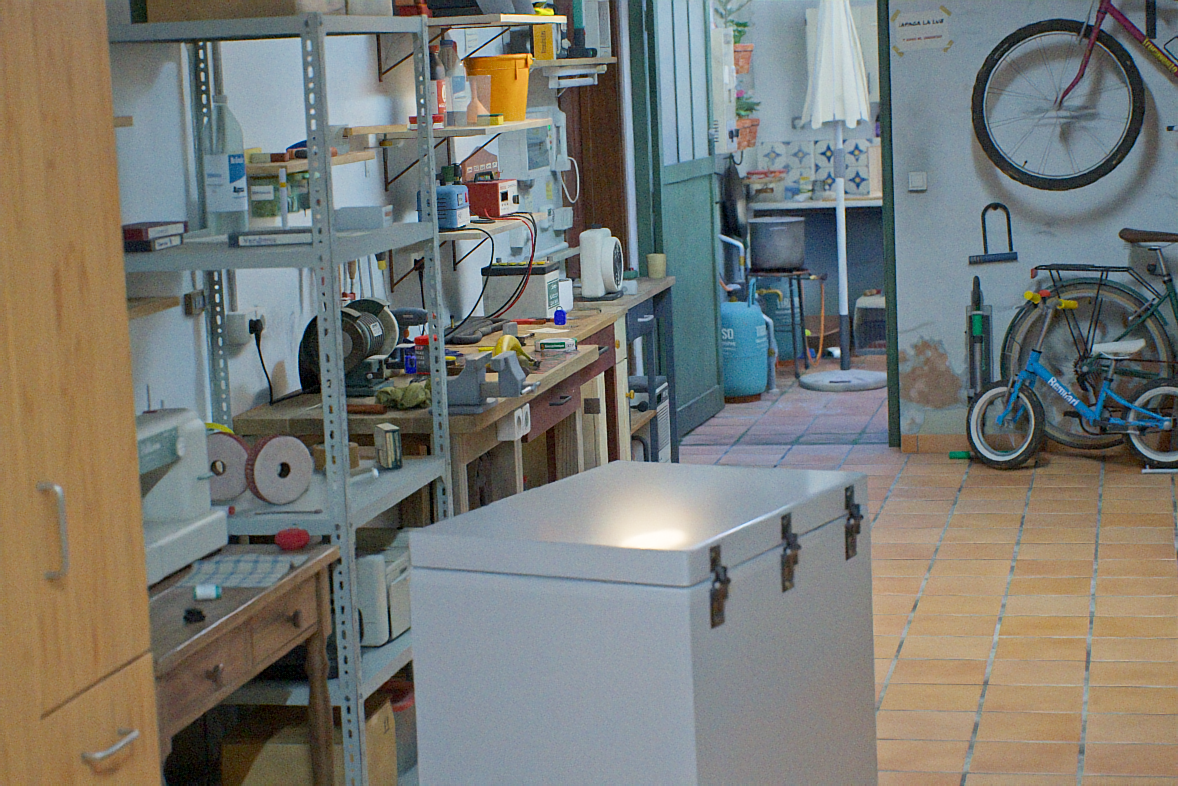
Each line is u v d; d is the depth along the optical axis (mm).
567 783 4202
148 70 5236
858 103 11739
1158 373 9530
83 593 3545
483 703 4264
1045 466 9514
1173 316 9676
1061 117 9659
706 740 4104
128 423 3711
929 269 9860
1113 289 9495
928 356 9912
